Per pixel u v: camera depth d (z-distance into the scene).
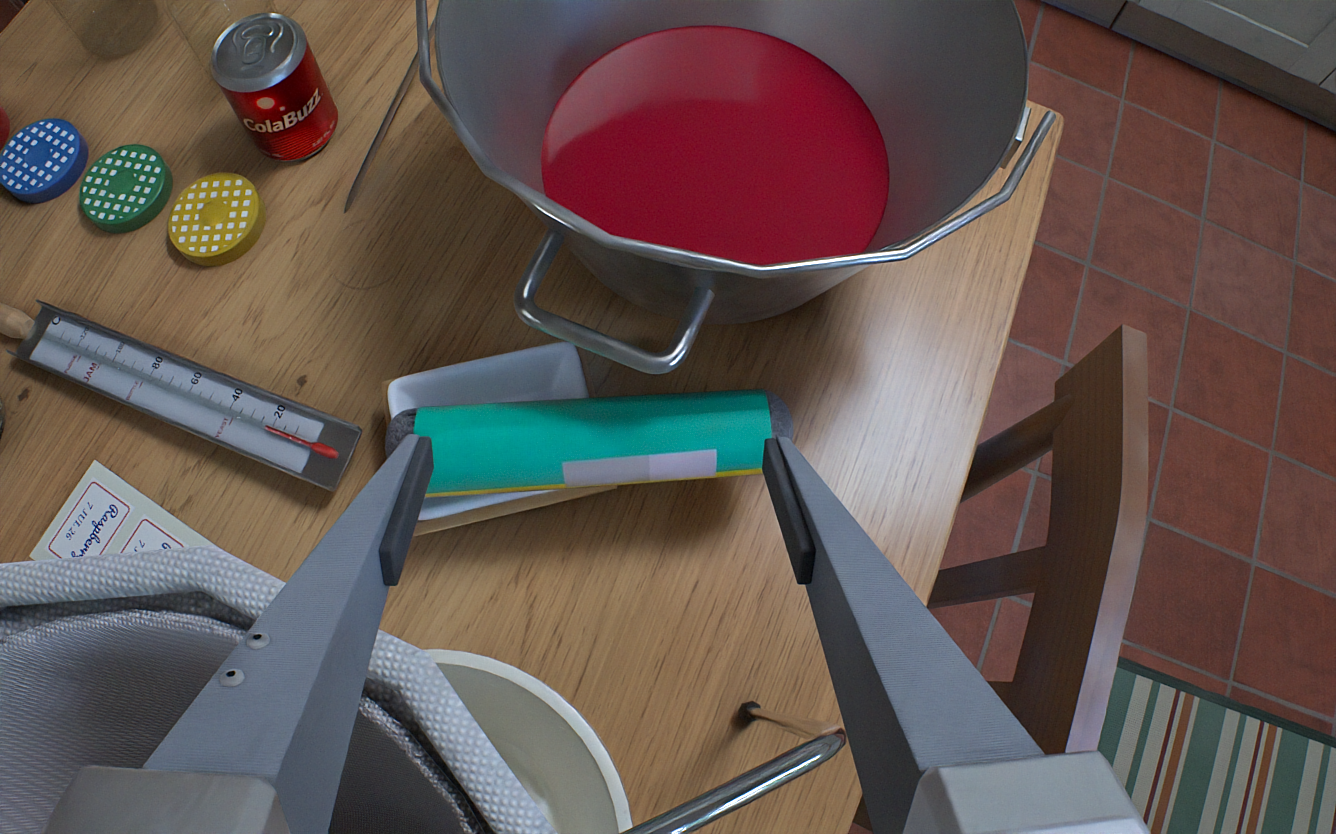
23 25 0.643
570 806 0.448
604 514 0.537
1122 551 0.428
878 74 0.569
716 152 0.566
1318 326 1.508
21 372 0.541
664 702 0.502
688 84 0.584
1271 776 1.219
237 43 0.535
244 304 0.569
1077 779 0.075
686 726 0.498
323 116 0.592
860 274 0.606
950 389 0.581
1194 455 1.401
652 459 0.459
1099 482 0.465
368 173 0.609
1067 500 0.502
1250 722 1.247
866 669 0.097
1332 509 1.383
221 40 0.538
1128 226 1.548
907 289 0.604
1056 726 0.410
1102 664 0.408
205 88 0.628
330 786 0.088
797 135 0.575
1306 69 1.525
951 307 0.602
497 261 0.591
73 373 0.532
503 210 0.605
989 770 0.076
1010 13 0.459
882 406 0.573
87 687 0.179
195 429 0.522
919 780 0.076
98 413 0.535
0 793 0.178
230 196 0.581
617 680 0.504
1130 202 1.567
